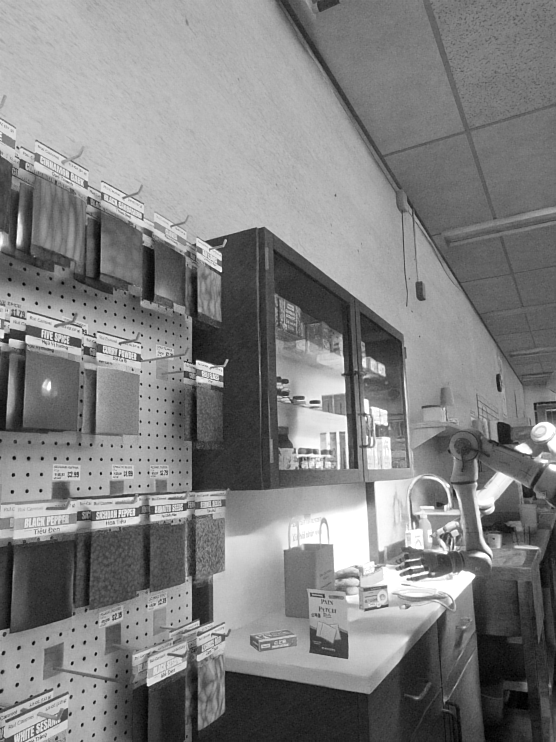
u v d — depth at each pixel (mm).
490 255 4572
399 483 2783
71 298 974
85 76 1107
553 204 3717
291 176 1976
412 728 1238
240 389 1240
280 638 1192
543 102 2676
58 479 908
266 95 1860
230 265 1302
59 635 880
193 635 1028
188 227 1372
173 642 1020
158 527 925
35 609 699
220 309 1170
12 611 679
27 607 691
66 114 1052
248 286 1270
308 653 1153
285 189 1918
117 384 870
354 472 1627
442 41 2278
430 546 2693
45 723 701
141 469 1086
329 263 2226
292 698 1082
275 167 1864
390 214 3196
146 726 888
